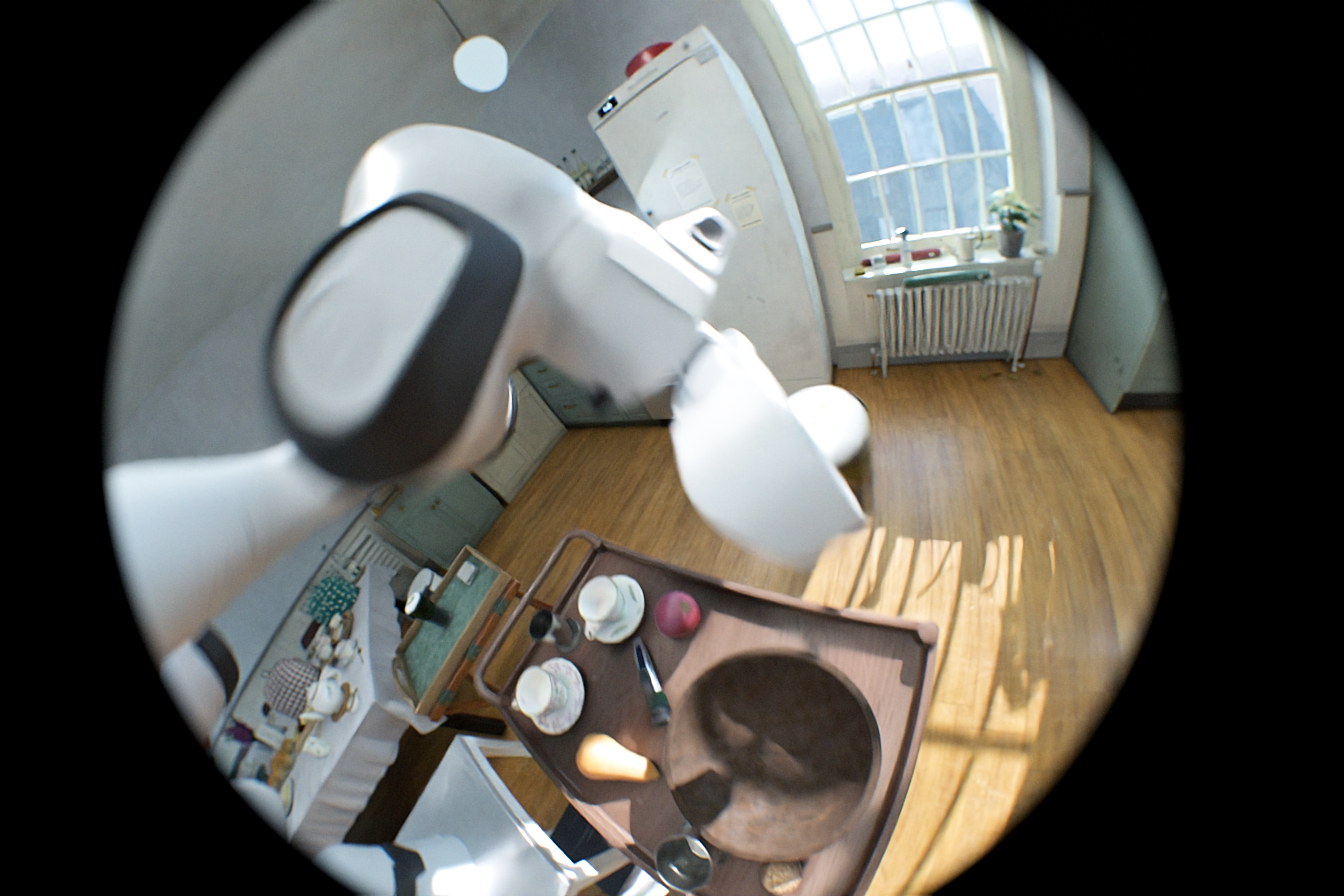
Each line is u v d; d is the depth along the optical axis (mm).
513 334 101
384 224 57
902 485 976
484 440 116
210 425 844
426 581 1447
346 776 326
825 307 1525
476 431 94
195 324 624
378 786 690
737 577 1110
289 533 104
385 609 1062
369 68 474
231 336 933
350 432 56
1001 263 713
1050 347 728
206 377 800
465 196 78
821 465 83
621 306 106
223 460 926
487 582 764
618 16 688
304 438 52
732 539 1259
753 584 1052
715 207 939
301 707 512
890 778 136
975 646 447
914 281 1016
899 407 1239
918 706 172
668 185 947
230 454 974
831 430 167
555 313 106
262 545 85
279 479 105
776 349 1282
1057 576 366
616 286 103
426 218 63
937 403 1107
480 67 540
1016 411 783
